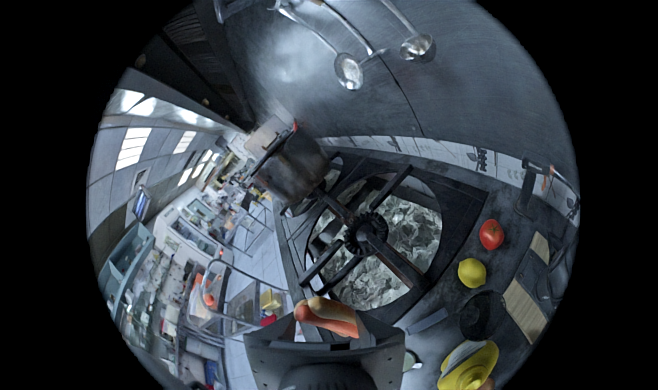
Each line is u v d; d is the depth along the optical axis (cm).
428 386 10.5
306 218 78.8
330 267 69.8
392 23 15.3
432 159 50.1
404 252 51.4
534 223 12.6
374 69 34.0
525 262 11.1
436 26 9.6
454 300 21.1
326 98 69.1
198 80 109.1
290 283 56.6
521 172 17.2
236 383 74.9
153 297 90.9
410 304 27.0
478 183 30.4
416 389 11.4
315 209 78.7
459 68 15.3
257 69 82.6
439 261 28.6
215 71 94.1
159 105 55.7
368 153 79.2
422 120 38.8
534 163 8.9
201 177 493.2
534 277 7.4
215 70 91.9
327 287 55.8
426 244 47.5
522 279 10.1
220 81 124.2
